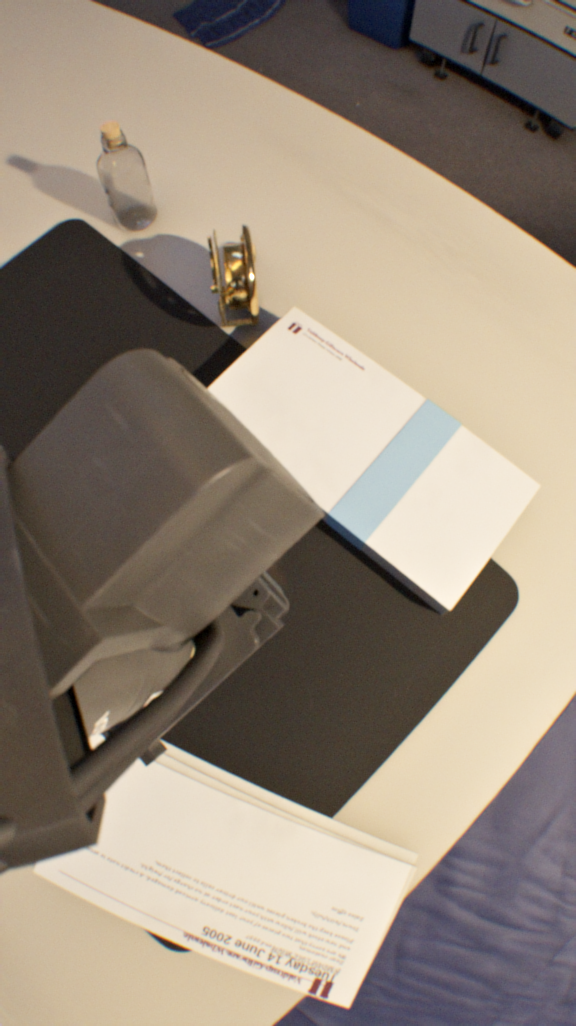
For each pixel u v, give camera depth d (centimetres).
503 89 151.6
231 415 16.1
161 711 11.0
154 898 30.5
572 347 44.2
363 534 36.6
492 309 45.2
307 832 31.9
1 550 10.1
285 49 168.5
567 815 33.3
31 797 8.0
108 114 53.4
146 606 12.9
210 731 34.9
